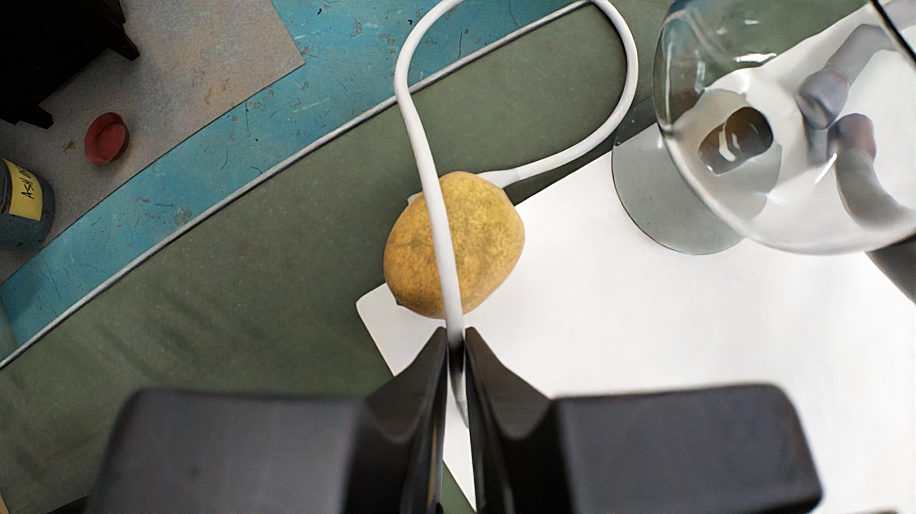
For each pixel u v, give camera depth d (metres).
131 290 0.197
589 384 0.187
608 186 0.195
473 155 0.199
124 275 0.200
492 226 0.148
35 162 1.212
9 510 0.187
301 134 1.194
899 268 0.104
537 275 0.192
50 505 0.187
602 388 0.187
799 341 0.186
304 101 1.204
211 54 1.225
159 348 0.194
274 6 1.239
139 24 1.248
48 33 0.946
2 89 0.984
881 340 0.184
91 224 1.187
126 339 0.195
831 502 0.177
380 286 0.193
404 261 0.150
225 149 1.196
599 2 0.201
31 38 0.922
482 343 0.125
